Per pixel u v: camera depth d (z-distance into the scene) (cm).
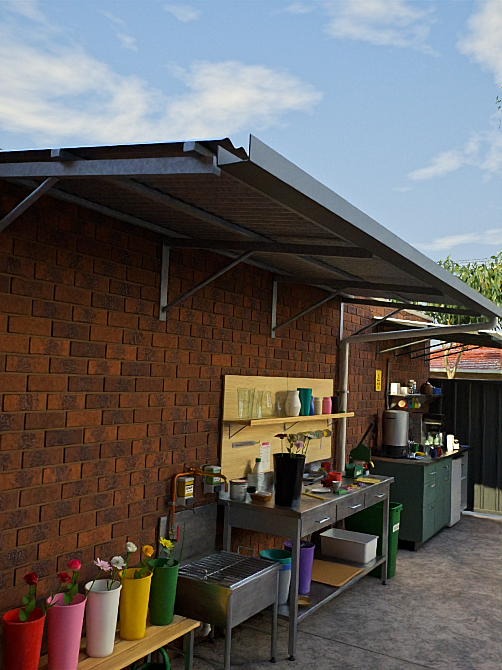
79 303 301.1
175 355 366.2
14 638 237.6
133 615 294.0
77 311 300.0
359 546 495.3
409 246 288.5
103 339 315.2
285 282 486.0
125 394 329.5
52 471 287.4
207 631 362.5
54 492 288.5
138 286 337.9
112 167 196.6
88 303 306.2
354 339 569.9
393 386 691.4
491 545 659.3
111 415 320.3
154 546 350.4
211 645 387.3
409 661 376.7
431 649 395.1
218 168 178.0
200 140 174.9
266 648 386.3
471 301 421.8
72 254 297.2
